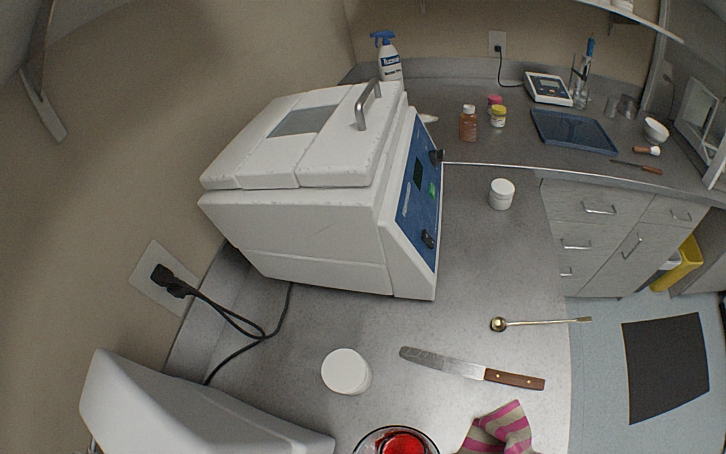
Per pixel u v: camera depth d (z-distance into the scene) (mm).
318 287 482
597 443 656
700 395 446
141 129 268
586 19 607
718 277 594
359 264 365
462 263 460
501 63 848
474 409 304
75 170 175
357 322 426
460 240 492
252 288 506
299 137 321
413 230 332
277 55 550
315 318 443
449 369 346
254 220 332
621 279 874
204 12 307
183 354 351
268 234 354
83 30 115
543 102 789
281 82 590
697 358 594
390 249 316
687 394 515
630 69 666
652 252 685
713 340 576
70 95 139
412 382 348
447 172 622
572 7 597
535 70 889
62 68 111
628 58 632
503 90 897
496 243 471
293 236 342
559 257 868
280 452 181
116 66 194
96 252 217
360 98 284
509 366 331
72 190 175
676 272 783
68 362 147
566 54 776
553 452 227
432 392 333
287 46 580
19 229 98
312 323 437
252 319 459
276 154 304
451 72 1023
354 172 257
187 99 339
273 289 496
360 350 394
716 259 539
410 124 411
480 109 808
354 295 459
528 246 452
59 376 126
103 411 113
